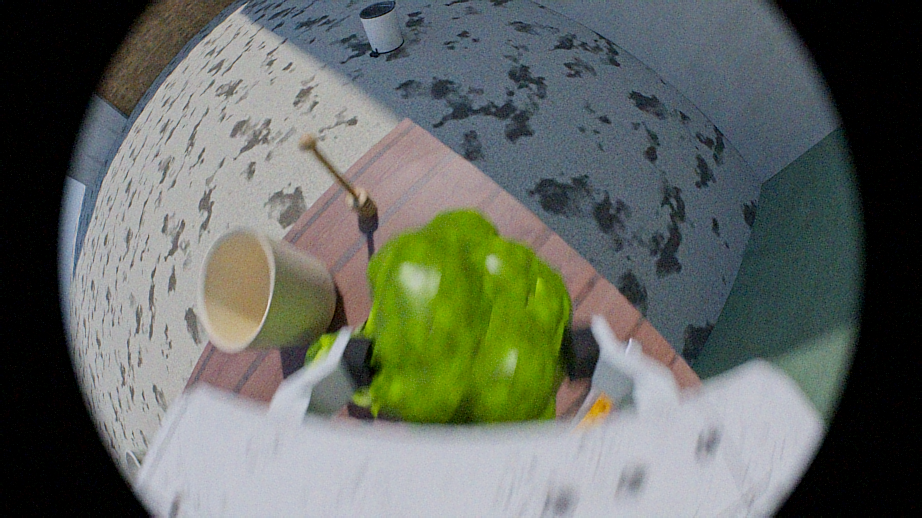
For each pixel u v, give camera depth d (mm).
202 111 1512
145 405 933
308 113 1318
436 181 251
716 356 785
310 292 178
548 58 1321
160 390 971
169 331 1067
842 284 242
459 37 1398
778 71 495
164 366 1013
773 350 481
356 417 206
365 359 90
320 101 1334
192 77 1797
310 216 251
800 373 303
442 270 86
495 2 1512
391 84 1319
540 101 1238
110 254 1312
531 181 1135
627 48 1315
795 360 351
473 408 88
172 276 1151
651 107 1219
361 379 92
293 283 158
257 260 193
